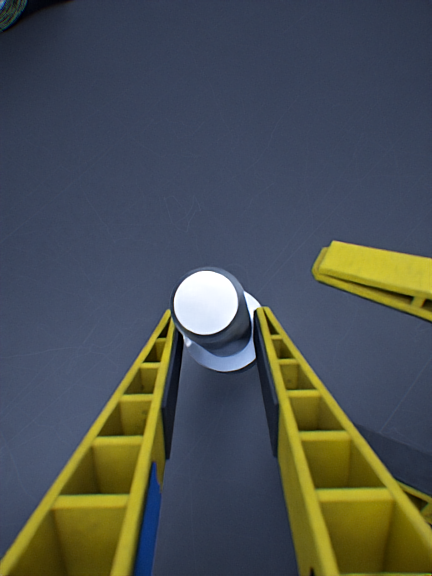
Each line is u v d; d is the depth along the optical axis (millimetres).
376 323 216
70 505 67
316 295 222
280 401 91
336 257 102
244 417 198
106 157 260
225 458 191
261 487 186
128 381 100
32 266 230
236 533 179
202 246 235
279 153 260
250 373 206
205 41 301
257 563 175
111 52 297
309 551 64
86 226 240
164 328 129
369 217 241
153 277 227
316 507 65
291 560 175
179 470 189
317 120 271
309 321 217
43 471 189
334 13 311
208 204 246
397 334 213
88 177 254
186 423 197
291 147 262
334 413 86
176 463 190
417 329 214
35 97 280
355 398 201
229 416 198
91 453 80
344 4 315
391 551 69
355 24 306
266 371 105
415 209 243
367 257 102
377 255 103
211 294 111
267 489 186
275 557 176
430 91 280
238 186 251
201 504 184
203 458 191
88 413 199
